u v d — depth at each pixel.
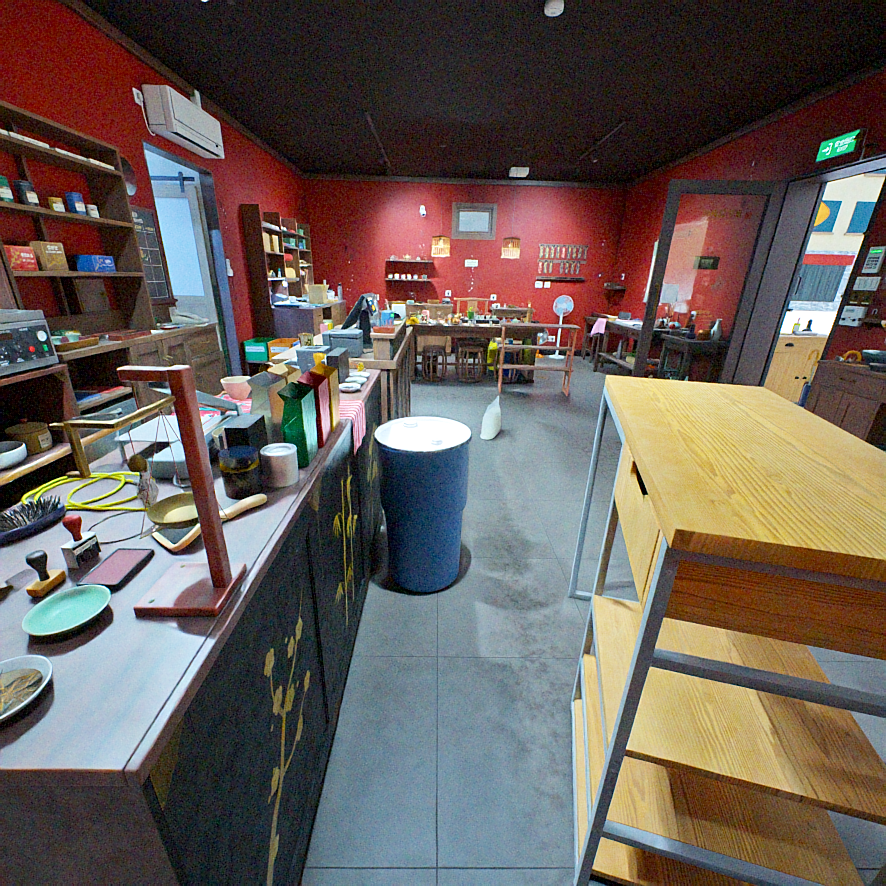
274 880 0.794
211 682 0.536
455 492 1.701
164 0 2.476
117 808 0.439
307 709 0.986
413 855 1.024
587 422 4.182
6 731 0.429
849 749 0.816
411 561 1.798
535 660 1.557
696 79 3.253
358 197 6.836
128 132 2.951
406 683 1.455
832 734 0.843
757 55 2.889
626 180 6.567
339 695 1.301
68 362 2.491
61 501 0.851
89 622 0.550
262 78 3.442
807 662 1.002
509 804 1.129
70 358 2.109
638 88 3.432
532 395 5.095
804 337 4.536
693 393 1.305
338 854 1.022
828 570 0.556
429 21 2.607
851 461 0.829
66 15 2.446
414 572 1.819
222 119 4.191
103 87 2.725
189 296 4.360
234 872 0.618
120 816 0.444
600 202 6.895
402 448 1.608
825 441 0.932
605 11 2.463
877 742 1.309
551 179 6.640
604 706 0.890
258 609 0.678
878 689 1.482
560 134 4.570
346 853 1.024
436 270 7.253
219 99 3.889
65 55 2.445
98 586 0.598
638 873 0.955
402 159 5.733
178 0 2.472
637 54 2.919
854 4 2.341
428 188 6.798
